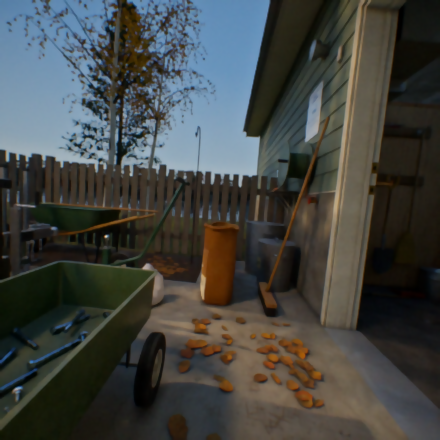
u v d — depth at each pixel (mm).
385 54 1379
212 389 965
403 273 2545
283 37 2623
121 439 739
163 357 974
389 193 2397
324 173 1836
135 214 3113
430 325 1721
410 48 1560
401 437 821
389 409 938
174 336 1316
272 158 4207
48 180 3136
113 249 3220
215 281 1721
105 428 769
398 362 1250
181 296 1869
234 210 3041
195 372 1053
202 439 760
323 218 1774
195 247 3109
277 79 3505
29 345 732
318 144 1740
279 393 974
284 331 1468
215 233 1697
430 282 2297
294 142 2779
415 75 3210
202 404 890
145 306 899
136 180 3074
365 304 2015
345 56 1618
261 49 3026
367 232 1484
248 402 917
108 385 941
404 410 933
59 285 1008
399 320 1759
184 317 1540
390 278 2557
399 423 877
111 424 784
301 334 1448
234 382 1013
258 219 3034
